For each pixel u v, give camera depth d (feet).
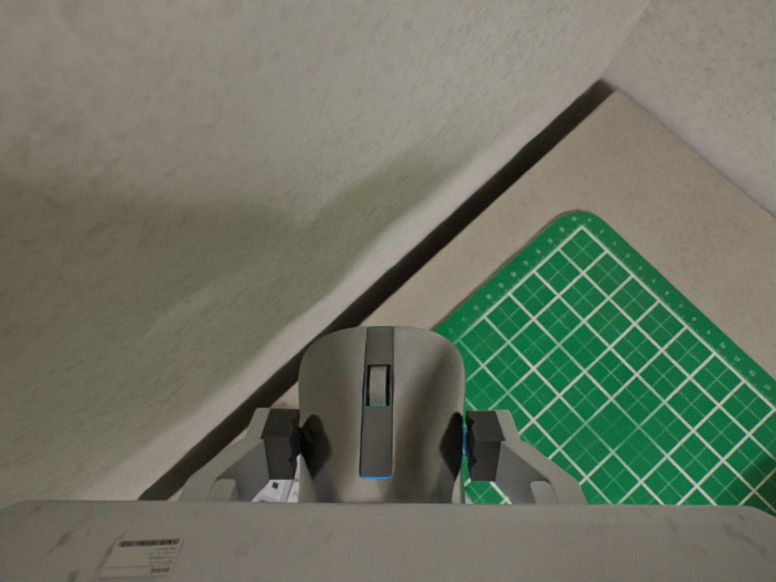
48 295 0.365
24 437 0.512
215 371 0.825
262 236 0.555
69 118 0.266
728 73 1.006
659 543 0.335
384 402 0.520
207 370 0.789
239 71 0.331
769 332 1.071
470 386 1.082
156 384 0.671
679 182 1.153
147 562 0.320
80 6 0.226
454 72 0.589
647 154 1.172
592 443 1.041
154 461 1.001
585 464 1.034
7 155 0.256
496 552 0.329
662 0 1.005
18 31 0.216
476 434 0.481
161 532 0.342
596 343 1.082
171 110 0.314
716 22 0.952
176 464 1.185
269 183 0.475
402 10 0.413
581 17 0.781
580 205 1.158
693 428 1.034
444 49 0.523
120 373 0.561
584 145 1.187
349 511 0.361
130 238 0.384
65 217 0.318
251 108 0.369
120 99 0.280
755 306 1.085
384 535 0.340
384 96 0.508
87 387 0.527
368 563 0.321
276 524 0.348
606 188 1.162
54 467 0.635
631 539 0.338
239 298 0.650
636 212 1.145
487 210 1.172
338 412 0.519
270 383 1.255
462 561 0.322
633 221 1.142
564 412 1.058
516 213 1.164
